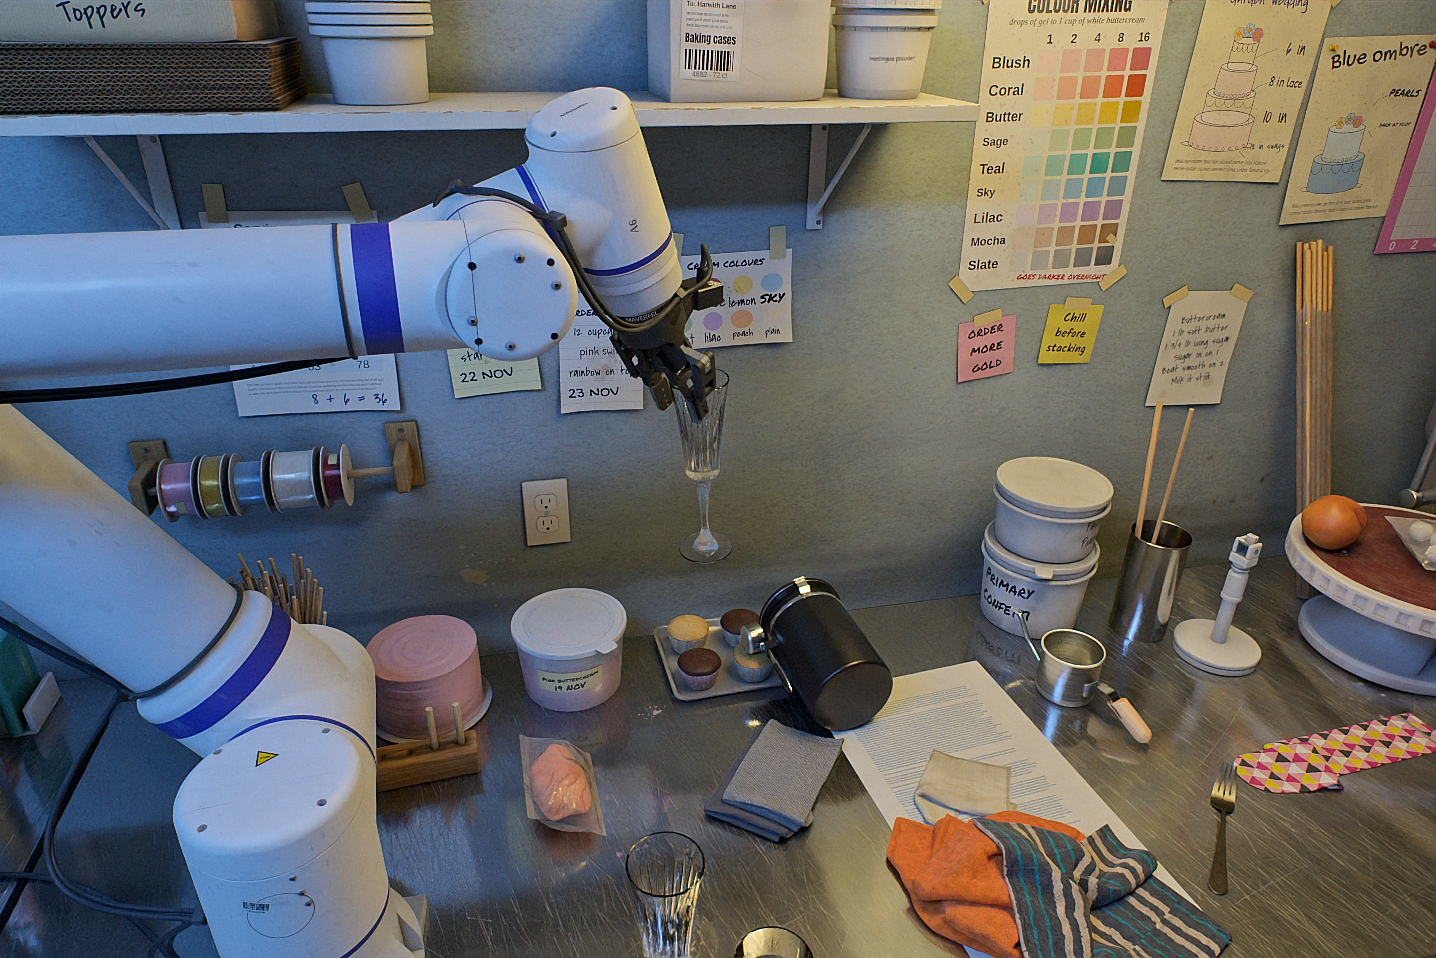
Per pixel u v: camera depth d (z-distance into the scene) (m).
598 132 0.786
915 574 1.706
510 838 1.145
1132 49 1.352
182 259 0.631
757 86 1.096
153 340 0.634
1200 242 1.524
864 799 1.206
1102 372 1.597
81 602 0.823
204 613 0.892
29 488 0.788
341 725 0.939
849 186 1.353
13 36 0.900
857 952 1.011
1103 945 0.991
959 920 1.012
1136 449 1.688
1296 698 1.391
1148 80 1.378
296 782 0.827
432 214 0.814
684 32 1.050
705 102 1.091
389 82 1.014
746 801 1.168
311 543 1.419
